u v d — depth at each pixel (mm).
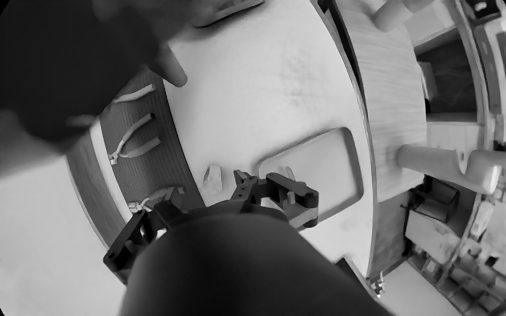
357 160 180
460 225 487
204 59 168
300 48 166
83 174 151
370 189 210
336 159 195
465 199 555
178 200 132
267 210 77
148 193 201
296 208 84
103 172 197
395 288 1099
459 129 429
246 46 165
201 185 203
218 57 168
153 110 176
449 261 470
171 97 177
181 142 190
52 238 66
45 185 78
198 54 166
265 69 173
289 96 181
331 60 169
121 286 143
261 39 163
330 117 186
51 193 86
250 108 183
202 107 182
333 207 206
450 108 625
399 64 301
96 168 184
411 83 313
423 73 654
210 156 195
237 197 85
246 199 81
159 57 50
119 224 200
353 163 191
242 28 159
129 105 172
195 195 201
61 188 108
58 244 72
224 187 203
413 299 757
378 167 372
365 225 225
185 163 193
